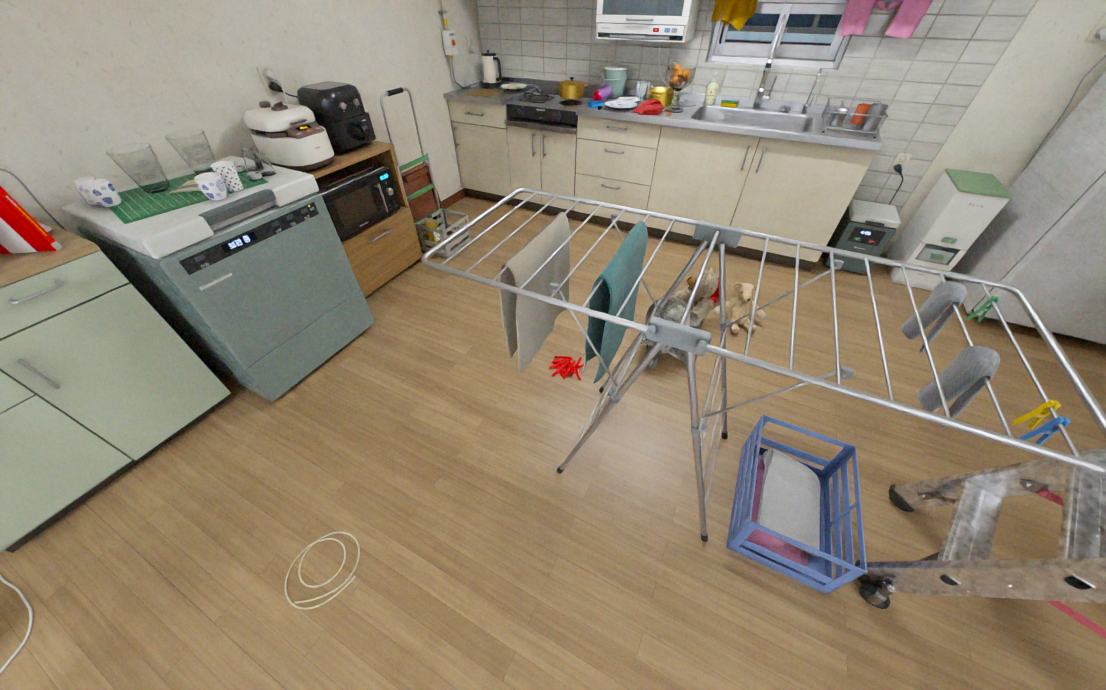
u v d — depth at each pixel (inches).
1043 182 80.46
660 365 79.79
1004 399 72.83
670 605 49.13
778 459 59.39
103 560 53.36
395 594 50.19
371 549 54.19
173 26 63.27
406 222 99.38
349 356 82.25
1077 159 73.97
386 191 90.74
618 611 48.69
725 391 59.99
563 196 53.97
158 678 44.25
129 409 59.03
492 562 52.89
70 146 57.58
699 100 108.32
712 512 57.68
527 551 53.88
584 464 63.54
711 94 103.68
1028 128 84.66
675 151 100.10
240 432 68.47
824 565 52.20
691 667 44.68
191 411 66.80
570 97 108.95
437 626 47.67
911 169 97.50
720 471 62.49
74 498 56.46
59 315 49.61
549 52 118.75
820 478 61.31
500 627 47.56
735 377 77.26
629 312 53.98
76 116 57.22
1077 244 72.76
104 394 55.90
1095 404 27.09
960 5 78.74
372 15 91.93
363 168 88.68
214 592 50.47
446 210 114.56
